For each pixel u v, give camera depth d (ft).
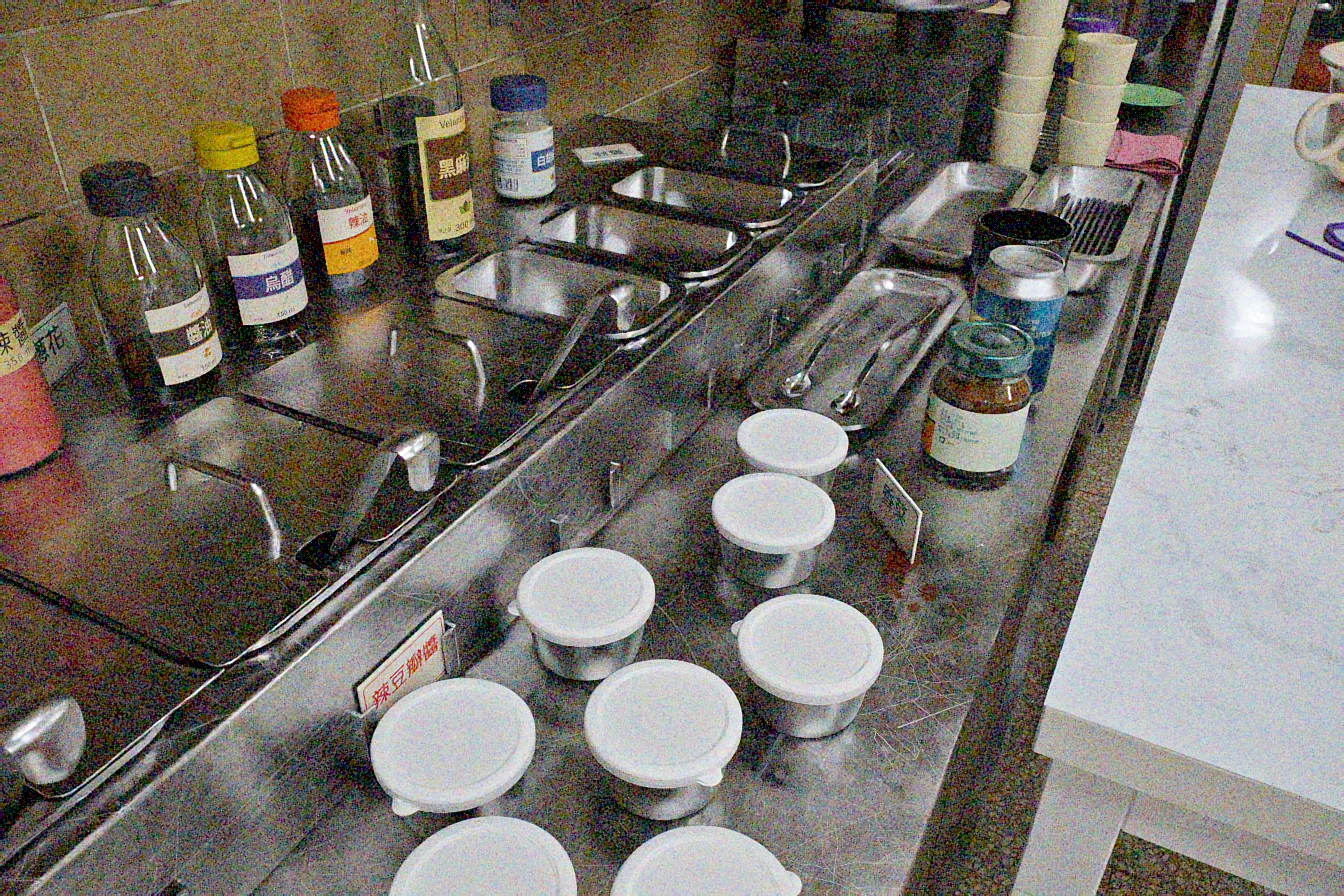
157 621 1.493
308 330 2.325
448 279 2.516
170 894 1.364
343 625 1.541
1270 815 1.594
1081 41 3.825
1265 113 4.691
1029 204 3.551
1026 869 1.941
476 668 1.902
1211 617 1.879
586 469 2.110
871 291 3.257
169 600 1.531
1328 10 8.463
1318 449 2.352
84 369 2.164
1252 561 2.014
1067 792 1.806
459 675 1.877
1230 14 6.469
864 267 3.457
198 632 1.475
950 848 4.405
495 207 2.985
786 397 2.730
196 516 1.702
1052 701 1.704
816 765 1.725
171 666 1.420
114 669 1.414
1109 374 7.644
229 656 1.437
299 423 1.946
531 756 1.583
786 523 2.056
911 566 2.157
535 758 1.731
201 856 1.398
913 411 2.683
